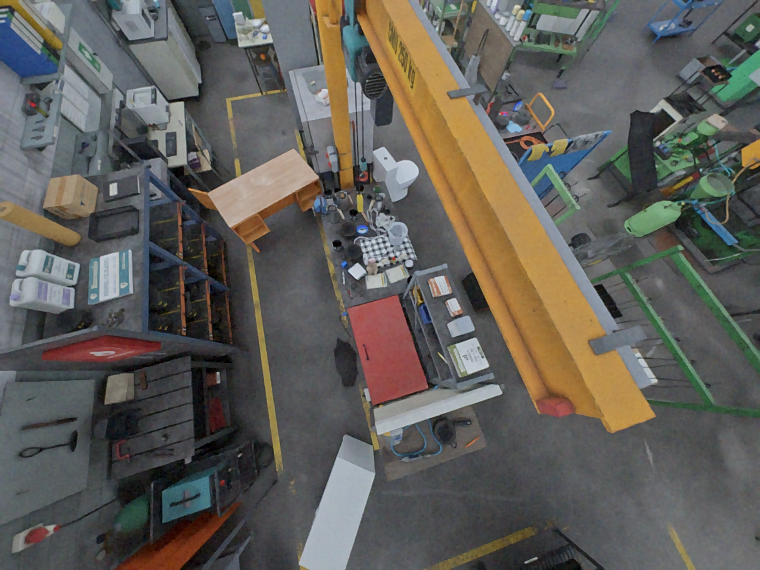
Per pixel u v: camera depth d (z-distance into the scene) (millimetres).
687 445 2778
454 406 1430
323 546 1838
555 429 2807
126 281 1836
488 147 530
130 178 2160
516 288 522
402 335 2216
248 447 2538
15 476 1423
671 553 2459
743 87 4447
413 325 2325
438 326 1660
